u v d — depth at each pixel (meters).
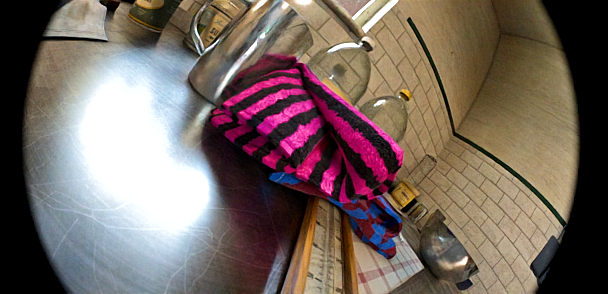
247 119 0.102
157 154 0.064
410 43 0.485
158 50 0.141
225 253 0.055
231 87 0.156
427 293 0.126
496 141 0.485
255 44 0.142
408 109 0.619
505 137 0.431
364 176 0.090
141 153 0.055
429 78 0.568
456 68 0.569
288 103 0.124
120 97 0.059
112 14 0.078
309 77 0.177
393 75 0.537
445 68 0.560
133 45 0.098
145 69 0.097
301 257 0.068
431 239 0.248
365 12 0.506
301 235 0.092
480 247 0.334
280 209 0.109
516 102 0.378
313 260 0.077
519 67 0.335
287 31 0.147
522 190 0.245
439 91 0.610
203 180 0.079
